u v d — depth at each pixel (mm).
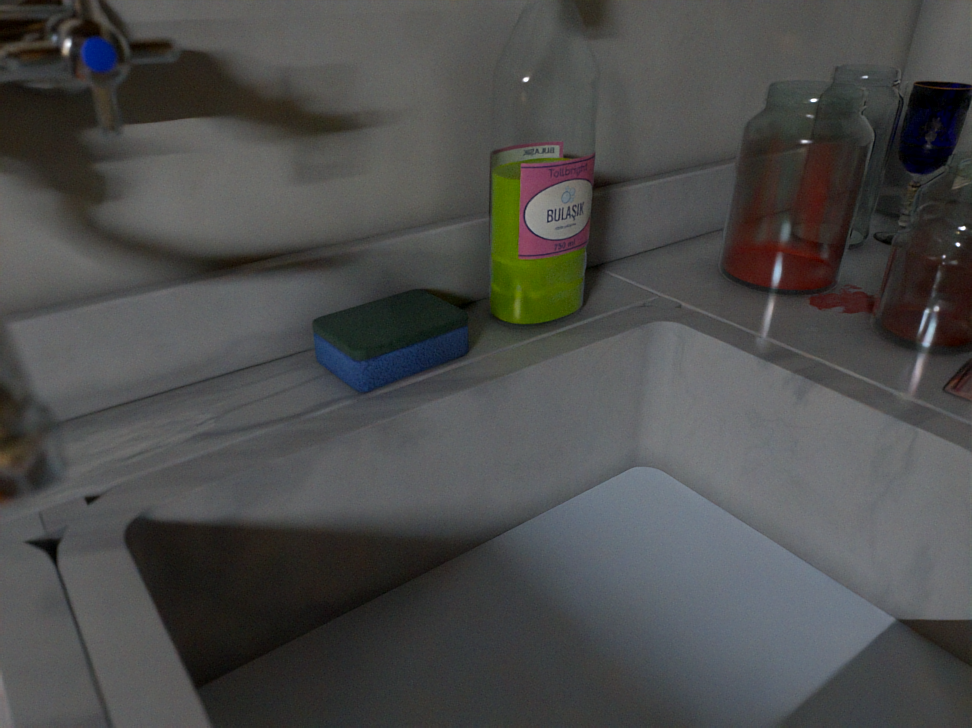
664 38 660
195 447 434
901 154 723
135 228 456
